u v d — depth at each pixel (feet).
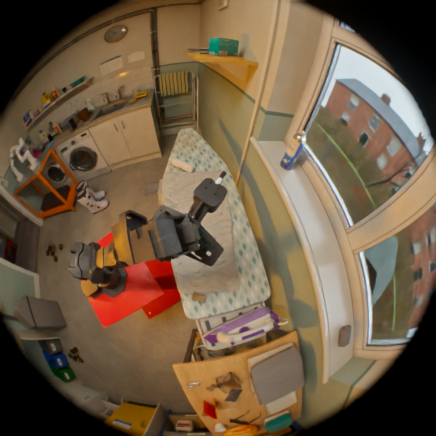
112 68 3.093
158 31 2.196
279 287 2.425
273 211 2.339
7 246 2.675
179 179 2.585
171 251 0.592
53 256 4.312
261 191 2.611
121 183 6.099
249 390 1.195
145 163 6.619
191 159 2.817
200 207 0.862
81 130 3.719
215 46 1.194
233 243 2.167
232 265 2.026
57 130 3.502
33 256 3.994
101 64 2.607
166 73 4.175
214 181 0.904
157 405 1.980
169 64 3.972
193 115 6.644
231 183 2.608
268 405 0.889
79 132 3.738
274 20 0.455
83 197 4.322
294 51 0.809
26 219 4.828
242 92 2.168
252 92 1.878
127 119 4.361
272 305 2.756
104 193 5.701
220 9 0.849
